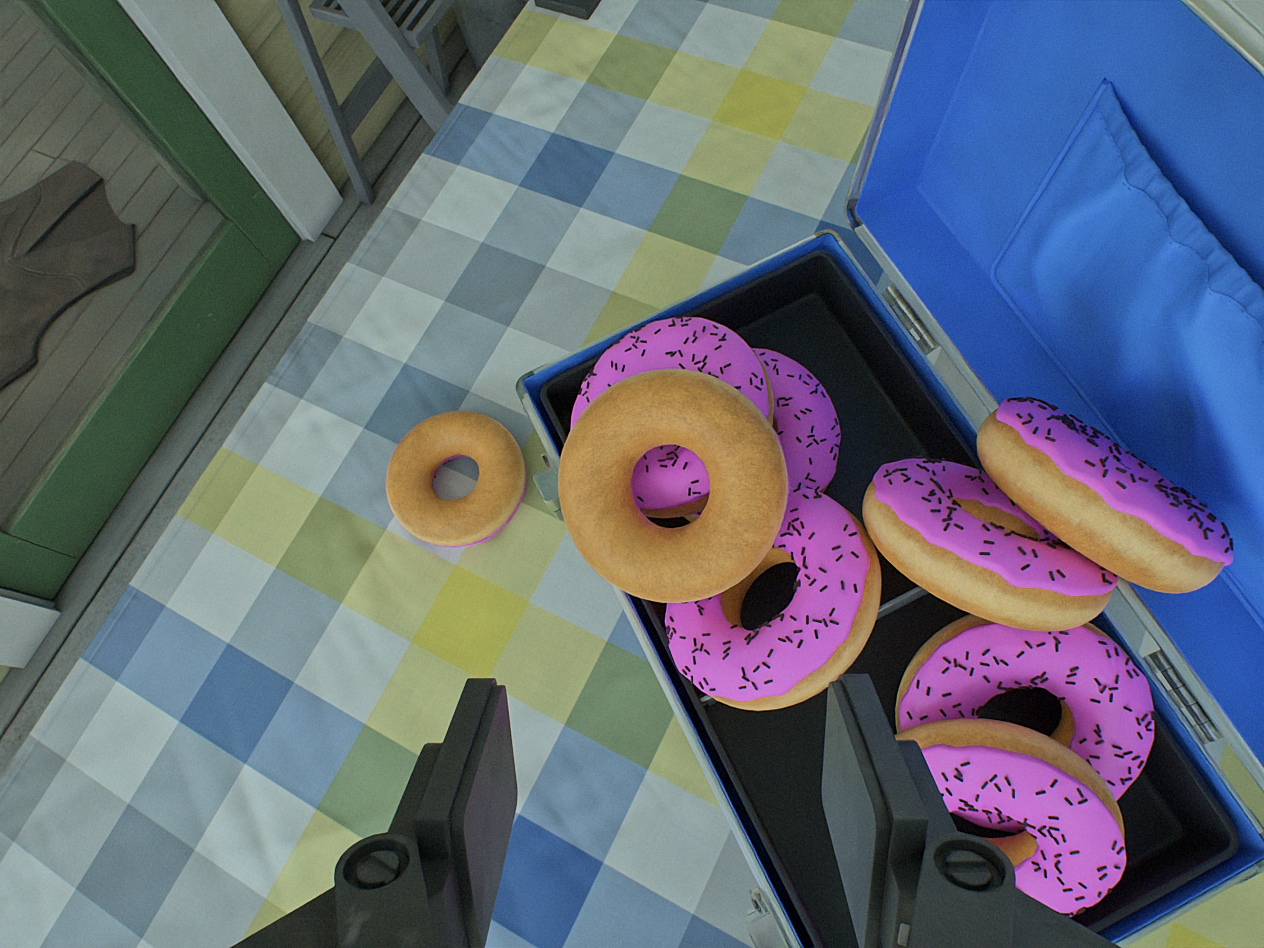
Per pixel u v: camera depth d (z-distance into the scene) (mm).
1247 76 260
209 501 641
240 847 548
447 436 597
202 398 1563
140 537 1476
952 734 317
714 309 447
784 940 337
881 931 125
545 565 590
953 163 410
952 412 410
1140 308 327
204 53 1266
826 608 326
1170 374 329
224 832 553
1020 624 304
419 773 142
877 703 142
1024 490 303
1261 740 331
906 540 315
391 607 593
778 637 331
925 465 354
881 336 428
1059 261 361
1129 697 329
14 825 571
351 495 628
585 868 518
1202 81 274
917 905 105
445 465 627
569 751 544
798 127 696
